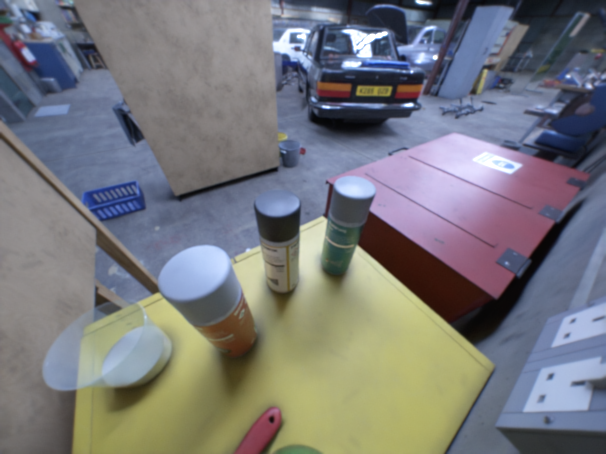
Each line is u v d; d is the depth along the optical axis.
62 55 5.372
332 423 0.262
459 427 0.272
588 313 0.172
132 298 1.287
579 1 10.785
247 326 0.269
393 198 0.620
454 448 0.248
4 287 0.309
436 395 0.286
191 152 1.781
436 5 14.978
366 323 0.354
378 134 3.564
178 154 1.732
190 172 1.879
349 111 3.002
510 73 10.703
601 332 0.146
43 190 0.498
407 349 0.327
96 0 1.075
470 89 6.033
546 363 0.163
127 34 1.198
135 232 1.696
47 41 4.604
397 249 0.551
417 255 0.505
